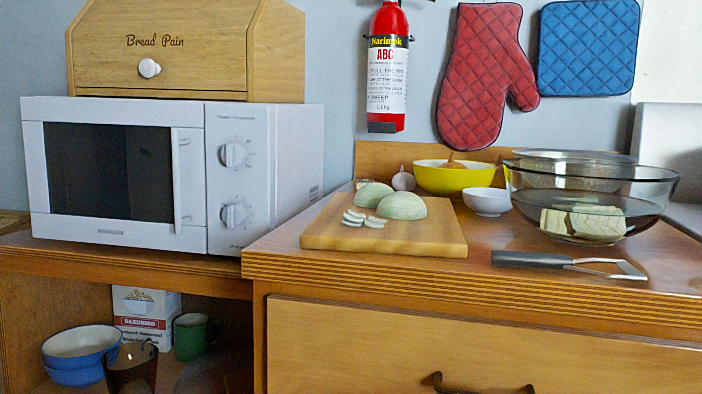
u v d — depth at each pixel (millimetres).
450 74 1061
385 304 594
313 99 1188
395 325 575
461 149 1101
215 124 832
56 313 1121
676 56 1006
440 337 566
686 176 959
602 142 1066
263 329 637
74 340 1150
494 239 671
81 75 948
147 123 857
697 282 525
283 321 606
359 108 1167
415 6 1100
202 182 856
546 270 549
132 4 959
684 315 494
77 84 954
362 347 589
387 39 1029
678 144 959
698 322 492
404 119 1087
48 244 956
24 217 1352
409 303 587
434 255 582
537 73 1032
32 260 949
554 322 554
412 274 548
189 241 881
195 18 899
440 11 1091
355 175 1179
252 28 853
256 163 830
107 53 926
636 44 986
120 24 926
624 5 975
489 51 1035
